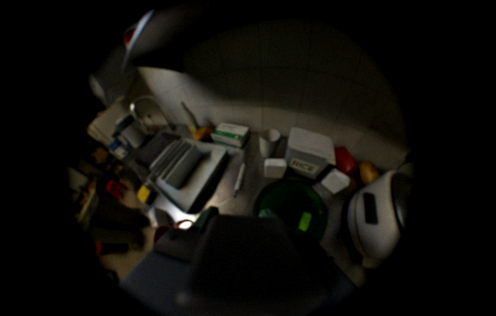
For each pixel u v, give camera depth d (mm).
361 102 157
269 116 383
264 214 94
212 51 229
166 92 470
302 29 102
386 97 90
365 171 219
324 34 87
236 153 428
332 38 85
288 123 369
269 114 376
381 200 93
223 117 494
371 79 94
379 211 90
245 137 430
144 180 418
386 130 142
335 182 229
